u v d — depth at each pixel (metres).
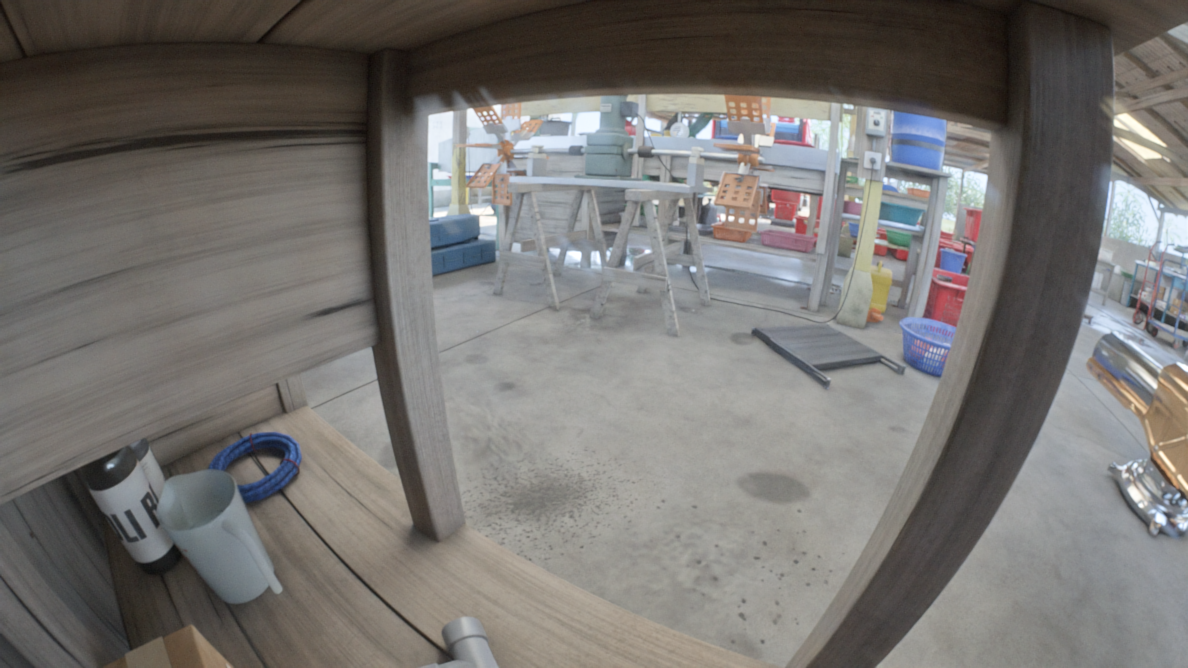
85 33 0.092
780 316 2.216
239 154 0.256
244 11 0.173
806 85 0.205
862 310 2.061
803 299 2.578
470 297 2.254
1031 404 0.162
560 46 0.269
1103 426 1.027
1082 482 0.770
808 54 0.198
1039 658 0.360
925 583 0.214
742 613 0.614
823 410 1.291
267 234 0.299
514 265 3.020
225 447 0.619
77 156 0.131
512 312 2.057
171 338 0.232
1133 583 0.383
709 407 1.304
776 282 2.969
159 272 0.216
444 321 1.890
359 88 0.339
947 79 0.164
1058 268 0.142
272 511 0.510
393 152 0.368
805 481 0.960
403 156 0.380
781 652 0.530
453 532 0.554
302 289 0.342
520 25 0.278
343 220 0.366
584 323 1.964
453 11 0.257
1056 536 0.621
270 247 0.304
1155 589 0.326
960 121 0.178
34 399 0.119
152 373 0.218
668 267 3.201
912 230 2.118
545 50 0.275
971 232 3.186
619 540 0.787
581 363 1.564
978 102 0.159
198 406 0.259
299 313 0.343
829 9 0.183
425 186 0.414
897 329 2.115
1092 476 0.780
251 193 0.276
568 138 2.798
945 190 1.785
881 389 1.431
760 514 0.858
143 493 0.319
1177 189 2.565
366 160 0.373
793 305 2.433
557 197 3.015
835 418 1.242
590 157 2.022
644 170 2.636
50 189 0.117
